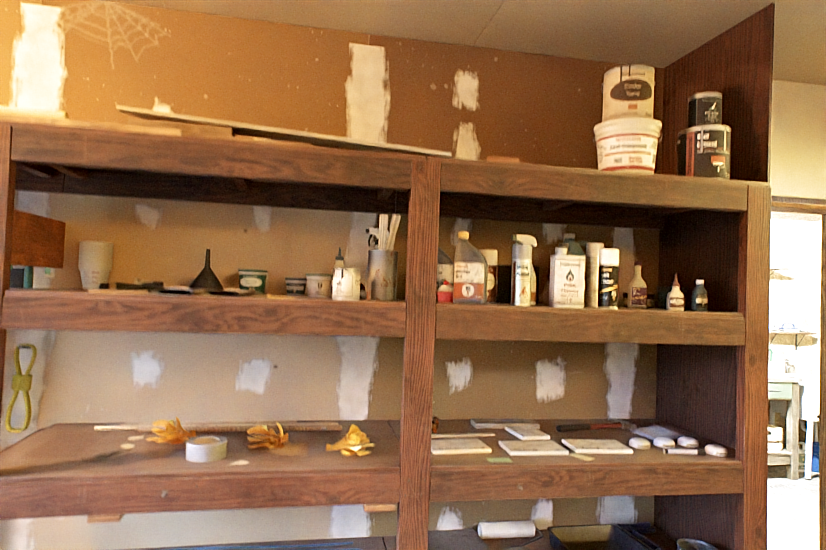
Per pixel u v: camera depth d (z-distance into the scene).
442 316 1.741
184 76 2.213
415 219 1.731
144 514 2.149
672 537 2.400
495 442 2.030
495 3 2.073
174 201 2.195
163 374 2.172
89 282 2.025
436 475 1.725
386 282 1.872
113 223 2.153
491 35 2.330
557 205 2.291
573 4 2.062
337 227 2.308
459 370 2.386
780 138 2.708
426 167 1.741
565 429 2.213
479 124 2.430
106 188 2.113
